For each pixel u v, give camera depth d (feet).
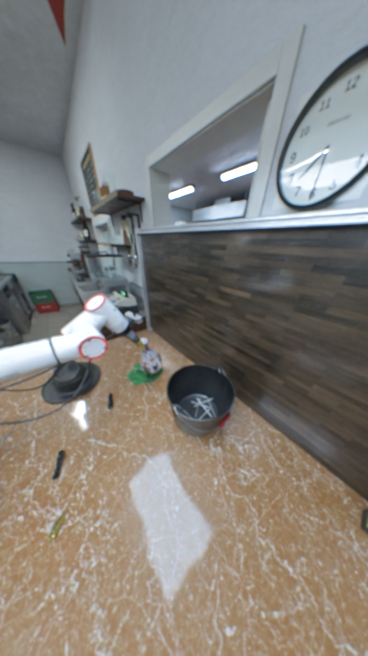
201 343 3.407
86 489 1.863
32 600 1.279
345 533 1.653
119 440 2.339
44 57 4.547
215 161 6.928
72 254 9.903
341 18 1.161
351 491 1.947
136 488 1.889
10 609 1.244
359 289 1.352
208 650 1.147
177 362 3.951
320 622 1.250
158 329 4.934
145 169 3.576
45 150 9.325
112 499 1.800
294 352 1.951
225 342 2.828
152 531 1.611
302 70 1.377
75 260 10.251
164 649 1.144
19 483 1.884
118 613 1.248
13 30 3.986
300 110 1.416
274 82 1.536
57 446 2.237
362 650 1.168
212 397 2.963
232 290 2.347
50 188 10.232
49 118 6.837
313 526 1.686
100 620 1.222
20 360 1.150
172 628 1.208
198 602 1.300
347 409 1.717
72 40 4.129
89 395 2.999
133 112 3.297
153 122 2.942
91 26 3.516
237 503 1.814
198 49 1.969
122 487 1.891
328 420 1.909
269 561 1.485
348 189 1.338
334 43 1.215
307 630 1.222
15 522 1.625
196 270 2.787
